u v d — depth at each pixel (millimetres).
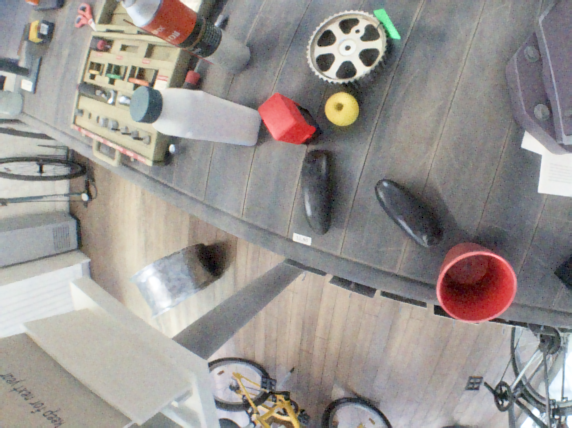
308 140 354
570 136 293
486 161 387
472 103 376
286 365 1339
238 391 1066
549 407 825
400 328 1346
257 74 346
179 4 171
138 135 307
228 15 324
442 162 383
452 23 359
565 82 270
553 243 410
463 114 377
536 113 333
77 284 153
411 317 1341
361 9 346
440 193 388
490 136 383
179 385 160
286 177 370
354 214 384
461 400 1443
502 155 388
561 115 298
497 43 366
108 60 274
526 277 414
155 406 121
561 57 263
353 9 345
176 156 348
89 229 1110
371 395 1398
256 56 341
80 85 256
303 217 379
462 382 1421
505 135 384
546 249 410
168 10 159
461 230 397
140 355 159
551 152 385
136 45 281
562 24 240
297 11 337
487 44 366
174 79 304
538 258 411
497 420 1495
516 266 410
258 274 1261
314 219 339
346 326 1326
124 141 303
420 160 381
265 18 333
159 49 301
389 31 328
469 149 383
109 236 1139
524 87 330
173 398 143
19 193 663
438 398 1429
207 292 1251
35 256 722
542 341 996
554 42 268
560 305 425
